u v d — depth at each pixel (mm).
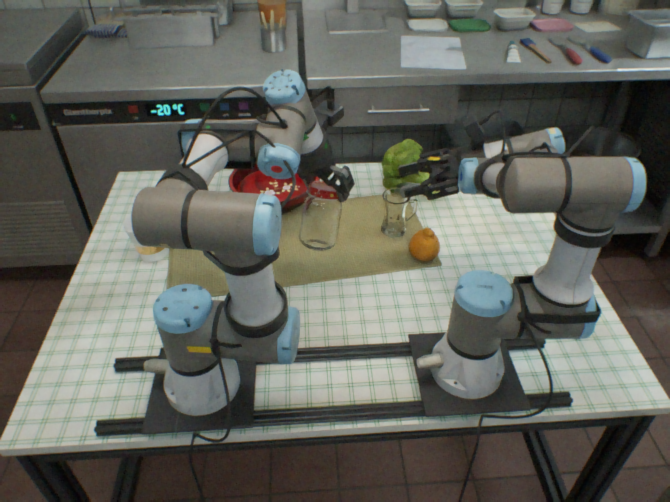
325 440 967
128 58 1829
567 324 847
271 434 925
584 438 1724
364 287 1191
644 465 1654
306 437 970
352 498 1578
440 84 1748
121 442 909
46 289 2240
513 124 2546
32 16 2032
